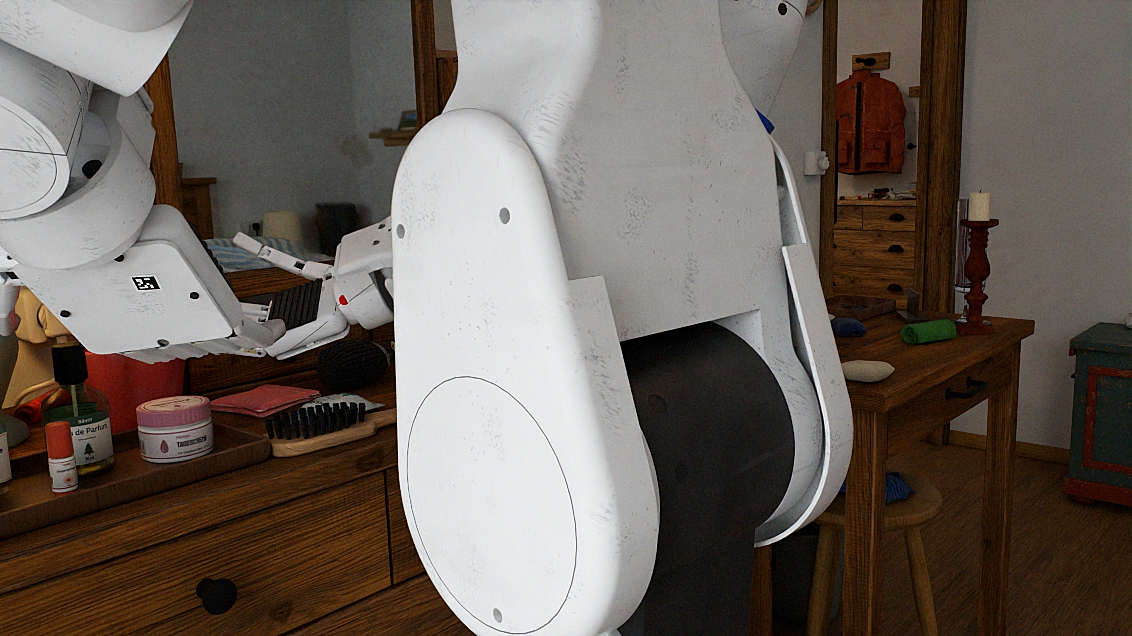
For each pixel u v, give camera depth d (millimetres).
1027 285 3380
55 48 321
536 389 412
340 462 909
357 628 958
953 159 3434
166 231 445
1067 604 2349
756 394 504
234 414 1067
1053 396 3376
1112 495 2912
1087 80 3160
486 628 464
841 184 6747
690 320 481
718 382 490
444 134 433
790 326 548
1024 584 2462
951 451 3550
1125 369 2845
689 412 465
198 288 470
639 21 457
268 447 892
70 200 393
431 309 459
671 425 454
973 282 1904
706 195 492
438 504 478
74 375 833
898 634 2230
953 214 3471
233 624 852
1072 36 3170
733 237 508
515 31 466
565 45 439
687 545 468
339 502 927
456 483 464
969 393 1716
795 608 2284
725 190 504
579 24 437
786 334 542
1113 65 3103
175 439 877
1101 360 2888
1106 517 2884
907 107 6355
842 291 6376
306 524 900
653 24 465
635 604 431
